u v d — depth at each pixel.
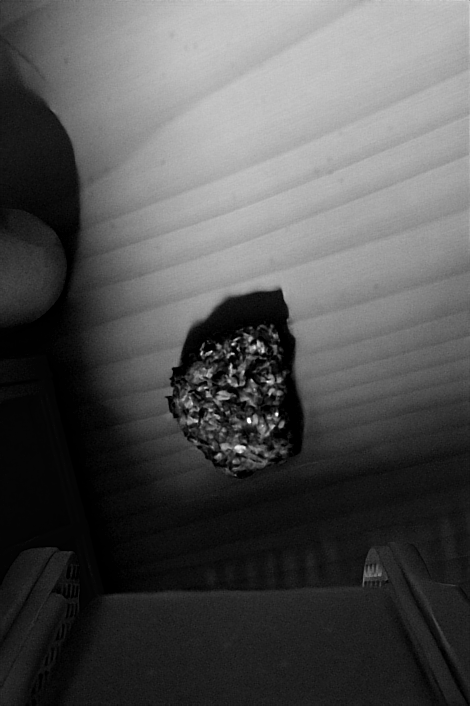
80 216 0.389
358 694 0.057
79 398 0.395
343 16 0.336
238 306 0.361
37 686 0.121
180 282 0.371
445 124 0.323
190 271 0.369
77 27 0.384
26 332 0.405
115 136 0.379
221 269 0.363
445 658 0.119
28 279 0.351
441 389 0.330
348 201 0.340
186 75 0.364
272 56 0.348
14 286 0.347
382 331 0.337
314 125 0.343
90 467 0.395
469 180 0.321
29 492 0.369
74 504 0.382
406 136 0.329
